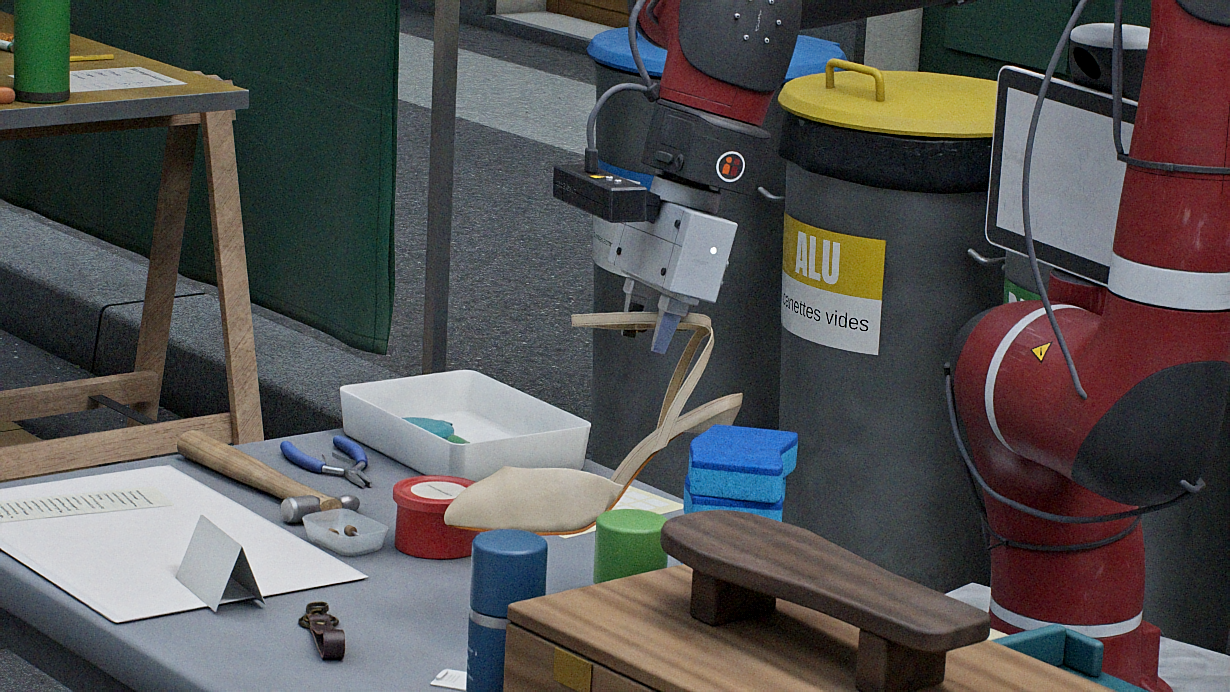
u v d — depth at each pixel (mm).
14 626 2609
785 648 1947
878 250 4185
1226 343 2507
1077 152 2701
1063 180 2722
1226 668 2931
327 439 2899
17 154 5419
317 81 4659
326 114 4649
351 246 4613
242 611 2438
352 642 2384
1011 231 2794
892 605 1869
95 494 2692
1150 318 2489
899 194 4159
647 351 4596
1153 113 2466
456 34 4381
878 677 1865
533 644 1986
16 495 2680
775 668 1912
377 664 2341
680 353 4578
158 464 2798
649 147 2375
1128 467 2523
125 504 2670
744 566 1927
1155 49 2461
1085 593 2744
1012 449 2660
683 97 2353
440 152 4412
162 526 2619
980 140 4140
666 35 2424
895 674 1869
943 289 4197
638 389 4621
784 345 4363
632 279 2429
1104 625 2755
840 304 4231
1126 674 2781
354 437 2896
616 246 2443
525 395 2916
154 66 4600
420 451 2798
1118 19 2503
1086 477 2561
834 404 4275
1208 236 2468
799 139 4238
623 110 4534
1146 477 2525
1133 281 2494
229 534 2608
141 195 5111
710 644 1947
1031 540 2750
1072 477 2587
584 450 2832
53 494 2688
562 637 1962
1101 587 2745
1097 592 2745
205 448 2783
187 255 5000
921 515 4290
